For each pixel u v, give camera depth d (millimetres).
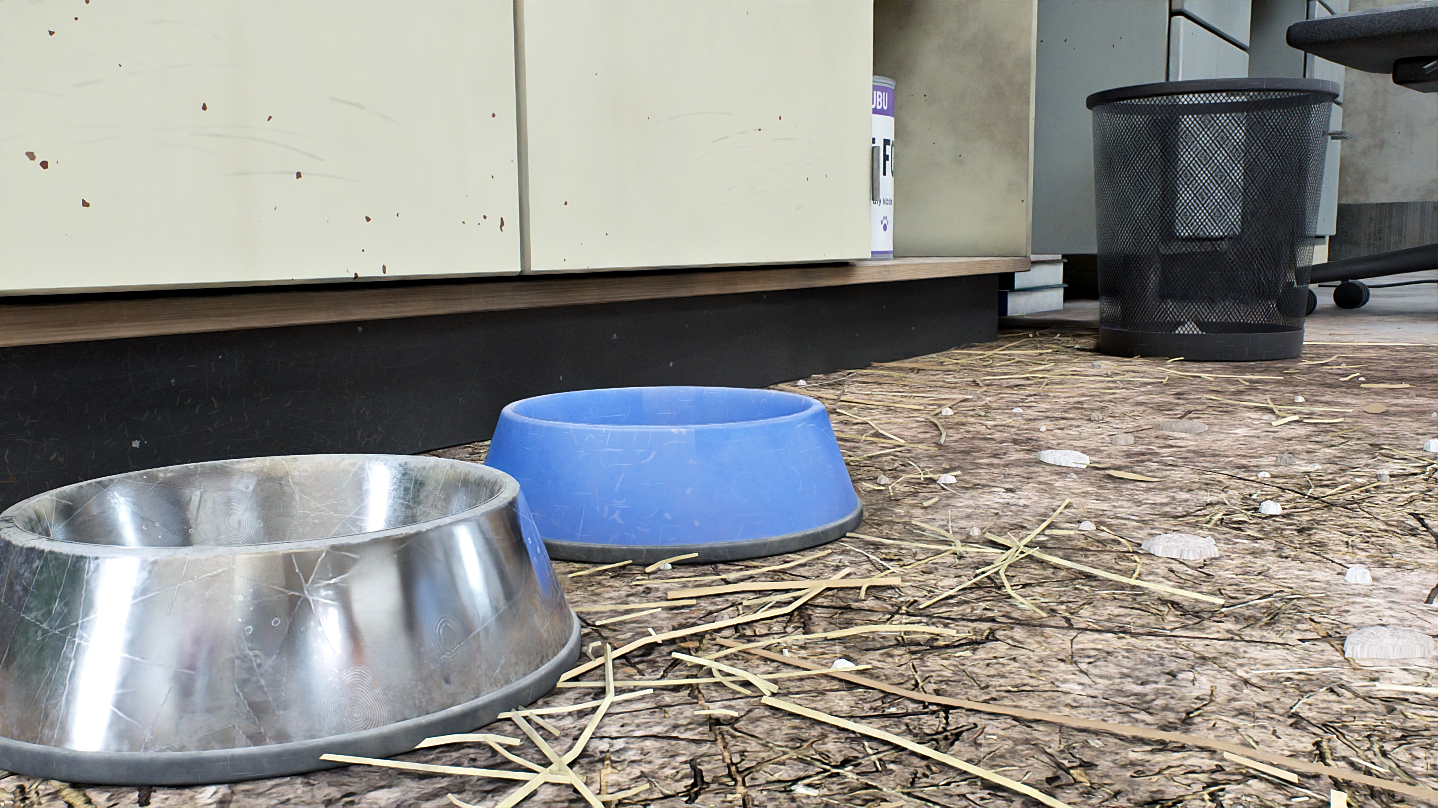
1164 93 1317
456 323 827
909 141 1658
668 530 526
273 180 631
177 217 588
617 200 862
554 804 303
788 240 1058
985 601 469
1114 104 1511
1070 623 441
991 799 304
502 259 772
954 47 1610
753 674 392
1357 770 319
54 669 324
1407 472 715
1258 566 515
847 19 1119
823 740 340
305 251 650
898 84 1657
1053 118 1630
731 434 541
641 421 675
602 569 520
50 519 397
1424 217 4795
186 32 586
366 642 334
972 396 1041
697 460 534
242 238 618
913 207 1665
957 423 920
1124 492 666
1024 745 336
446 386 823
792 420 561
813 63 1074
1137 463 751
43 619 329
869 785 312
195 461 673
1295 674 388
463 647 351
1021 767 322
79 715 319
